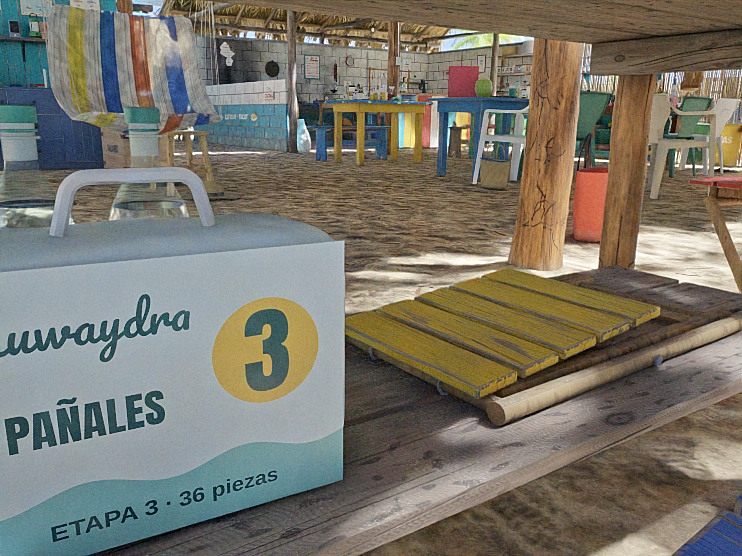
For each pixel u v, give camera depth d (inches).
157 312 15.55
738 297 41.61
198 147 436.31
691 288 43.68
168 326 15.77
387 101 290.00
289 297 17.23
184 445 16.71
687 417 50.03
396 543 34.53
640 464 43.08
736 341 33.30
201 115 131.58
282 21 546.72
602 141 403.50
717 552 7.40
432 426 23.70
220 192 172.65
